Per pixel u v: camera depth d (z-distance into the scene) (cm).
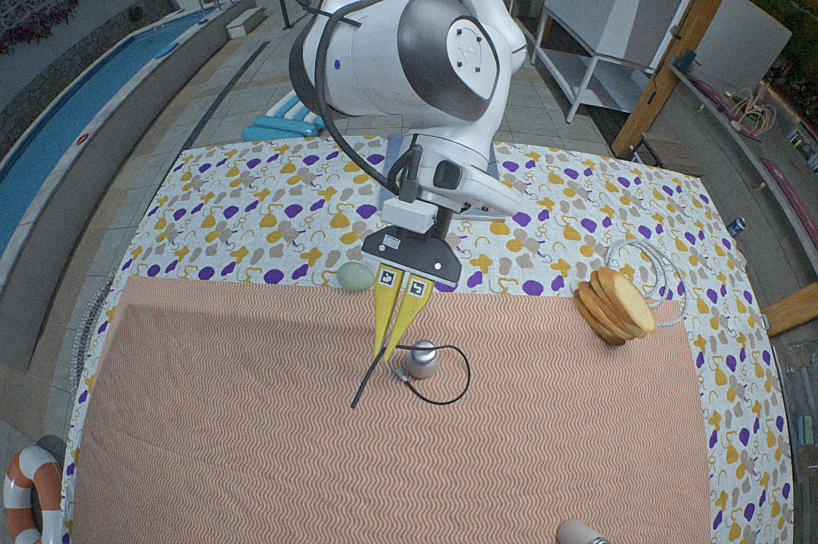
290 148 82.7
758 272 107.2
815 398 49.9
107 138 201.7
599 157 82.8
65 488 36.3
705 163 139.1
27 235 129.2
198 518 39.4
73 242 178.6
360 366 54.3
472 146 24.8
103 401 47.6
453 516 42.2
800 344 57.1
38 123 241.3
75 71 325.8
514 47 40.0
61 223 163.8
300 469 45.5
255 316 58.5
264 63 301.4
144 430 46.0
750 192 108.8
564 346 55.8
